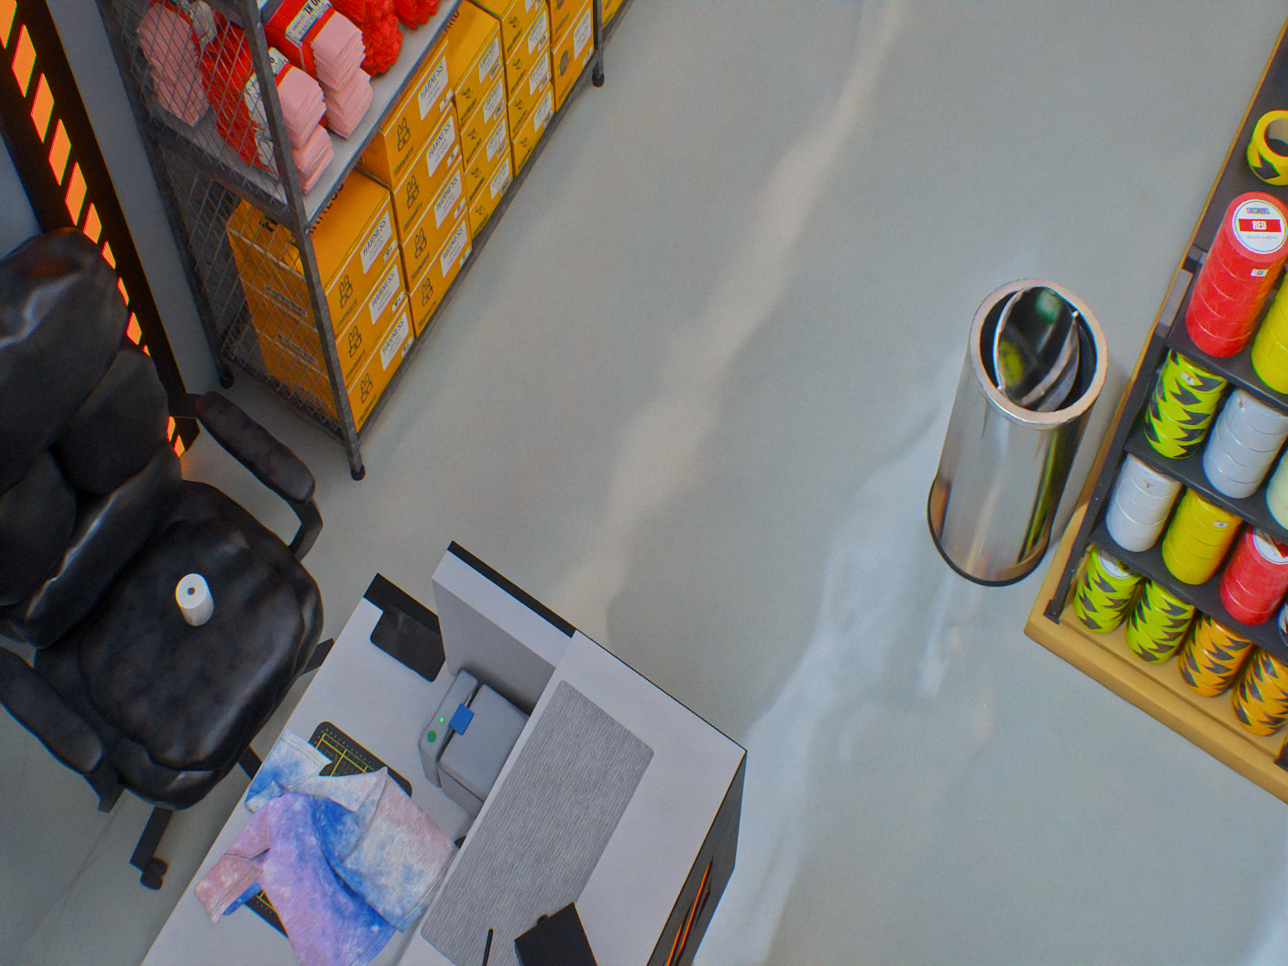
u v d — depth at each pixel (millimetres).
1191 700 3922
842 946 3765
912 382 4367
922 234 4558
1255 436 3266
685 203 4601
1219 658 3793
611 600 4110
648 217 4582
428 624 3235
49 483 3298
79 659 3493
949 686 4019
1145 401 3512
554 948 2606
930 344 4414
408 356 4253
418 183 3966
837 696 4008
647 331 4431
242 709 3432
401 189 3897
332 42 3465
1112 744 3962
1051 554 4164
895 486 4241
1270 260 2987
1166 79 4768
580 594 4116
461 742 2985
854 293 4480
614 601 4109
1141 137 4686
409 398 4345
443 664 3201
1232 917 3801
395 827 3065
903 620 4089
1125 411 3406
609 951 2659
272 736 3967
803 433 4304
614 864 2716
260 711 3461
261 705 3459
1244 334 3154
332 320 3828
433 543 4174
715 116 4723
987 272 4507
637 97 4751
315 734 3140
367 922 2990
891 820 3883
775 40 4834
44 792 3915
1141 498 3579
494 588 2920
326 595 4115
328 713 3161
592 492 4233
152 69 3687
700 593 4118
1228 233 3011
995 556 4030
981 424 3726
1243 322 3118
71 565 3423
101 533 3454
